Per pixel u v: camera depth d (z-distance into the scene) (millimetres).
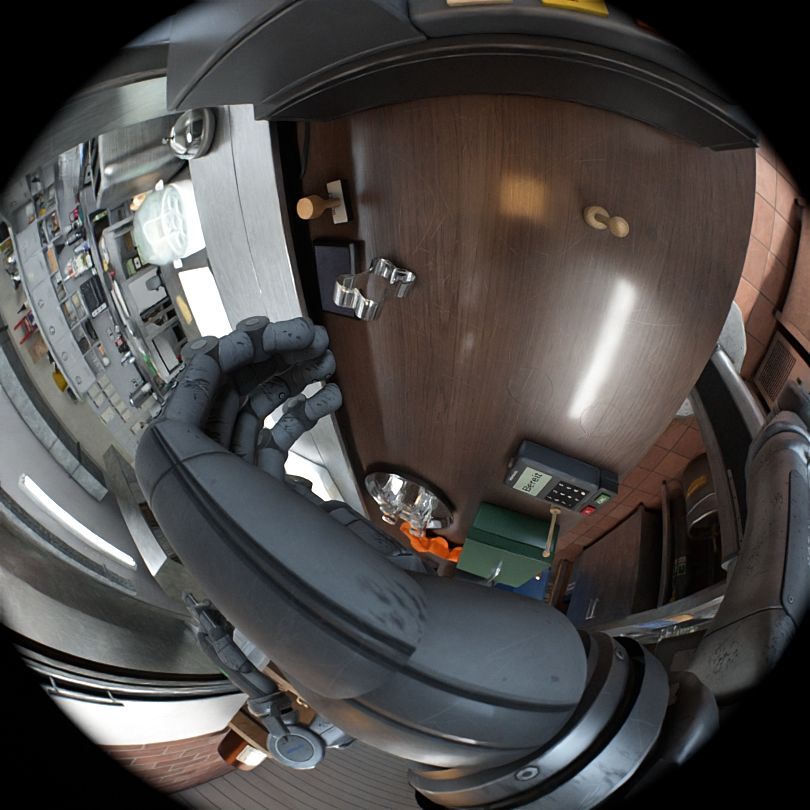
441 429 444
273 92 89
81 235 1170
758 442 70
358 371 447
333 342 429
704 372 519
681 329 165
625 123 75
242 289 334
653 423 242
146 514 2310
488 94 116
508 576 535
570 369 270
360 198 247
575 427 313
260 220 238
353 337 401
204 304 561
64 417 1782
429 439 476
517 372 309
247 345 93
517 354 294
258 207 225
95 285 1684
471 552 517
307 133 195
